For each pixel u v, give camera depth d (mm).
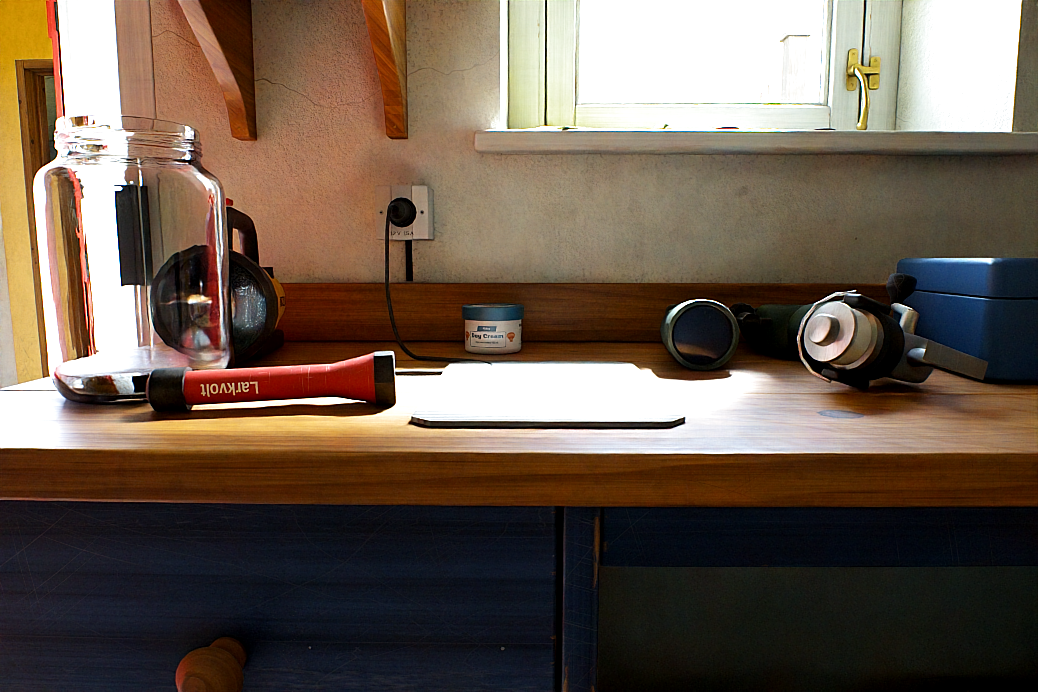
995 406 433
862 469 329
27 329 3499
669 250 772
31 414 410
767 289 756
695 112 991
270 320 589
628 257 774
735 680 843
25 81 3333
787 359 638
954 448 337
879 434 365
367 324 770
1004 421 393
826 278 773
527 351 694
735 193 762
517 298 763
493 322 664
